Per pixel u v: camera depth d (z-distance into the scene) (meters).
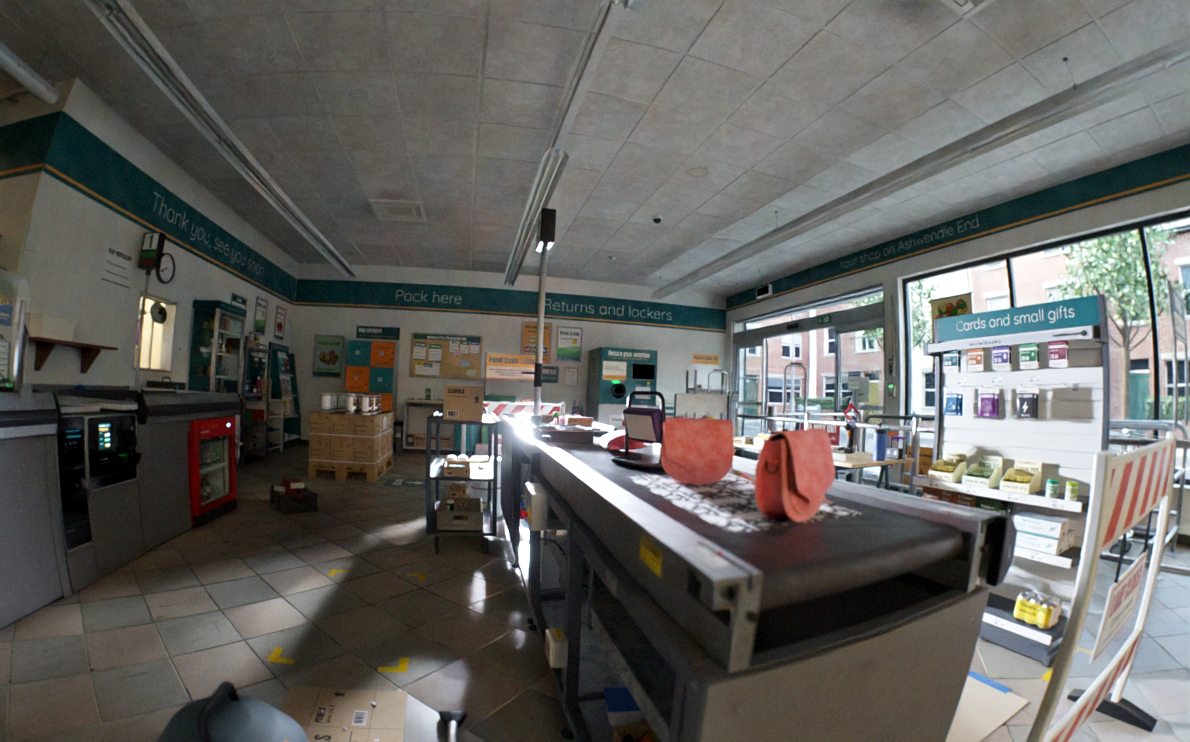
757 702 0.485
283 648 1.437
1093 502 0.525
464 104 3.066
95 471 1.524
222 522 2.730
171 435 2.265
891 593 0.853
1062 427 1.440
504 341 8.155
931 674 0.578
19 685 0.587
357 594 2.067
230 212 4.640
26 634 0.814
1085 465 1.306
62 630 0.960
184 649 1.211
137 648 1.094
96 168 2.205
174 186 3.372
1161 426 1.524
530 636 1.861
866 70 2.297
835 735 0.521
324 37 2.147
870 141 3.118
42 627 0.905
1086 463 1.302
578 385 8.455
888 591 0.862
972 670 1.265
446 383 7.879
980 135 2.256
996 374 1.815
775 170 3.871
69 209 2.019
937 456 2.141
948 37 1.793
